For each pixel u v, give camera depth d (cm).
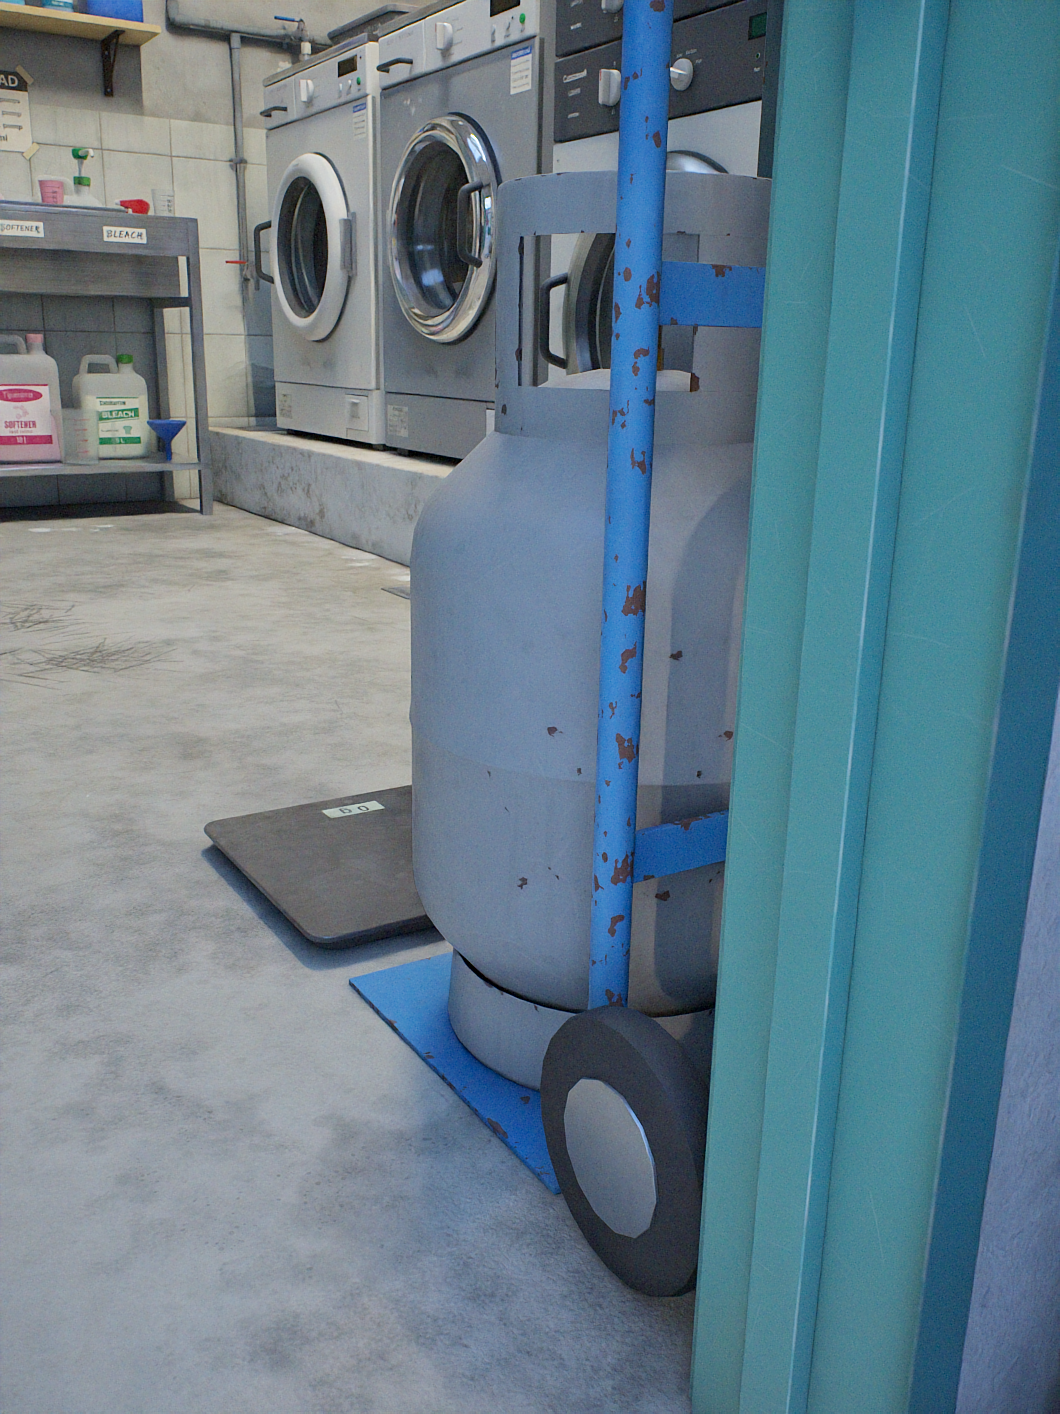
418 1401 60.4
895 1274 46.7
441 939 107.1
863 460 41.1
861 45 38.9
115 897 113.9
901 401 40.4
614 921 69.1
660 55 57.0
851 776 43.7
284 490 341.8
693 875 75.9
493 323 261.7
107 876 118.3
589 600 71.1
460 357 275.2
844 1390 50.1
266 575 270.6
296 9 377.0
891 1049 45.3
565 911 76.8
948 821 41.7
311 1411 59.7
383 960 103.3
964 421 39.0
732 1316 55.9
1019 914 42.9
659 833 70.4
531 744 74.7
